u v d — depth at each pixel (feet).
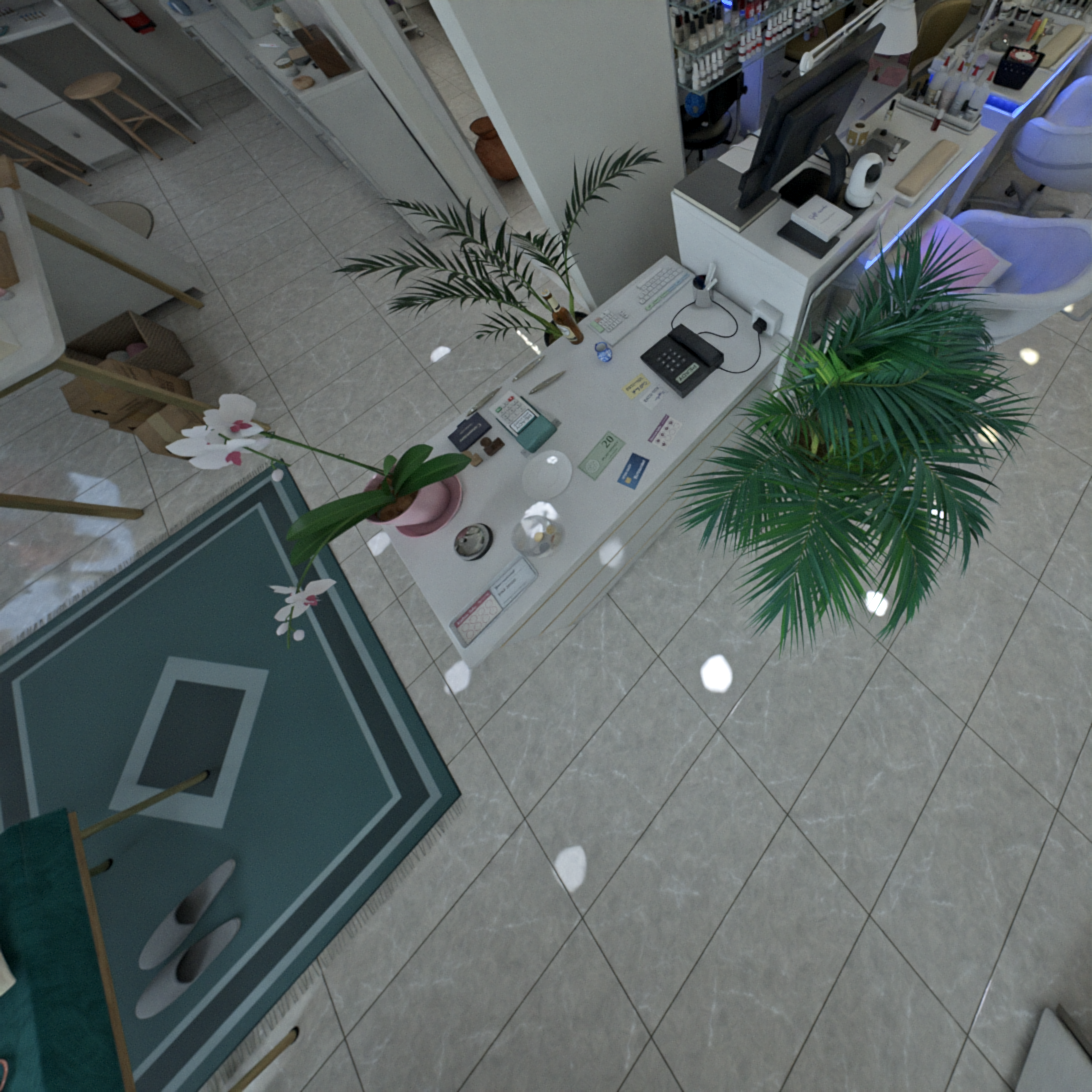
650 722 4.484
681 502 4.971
